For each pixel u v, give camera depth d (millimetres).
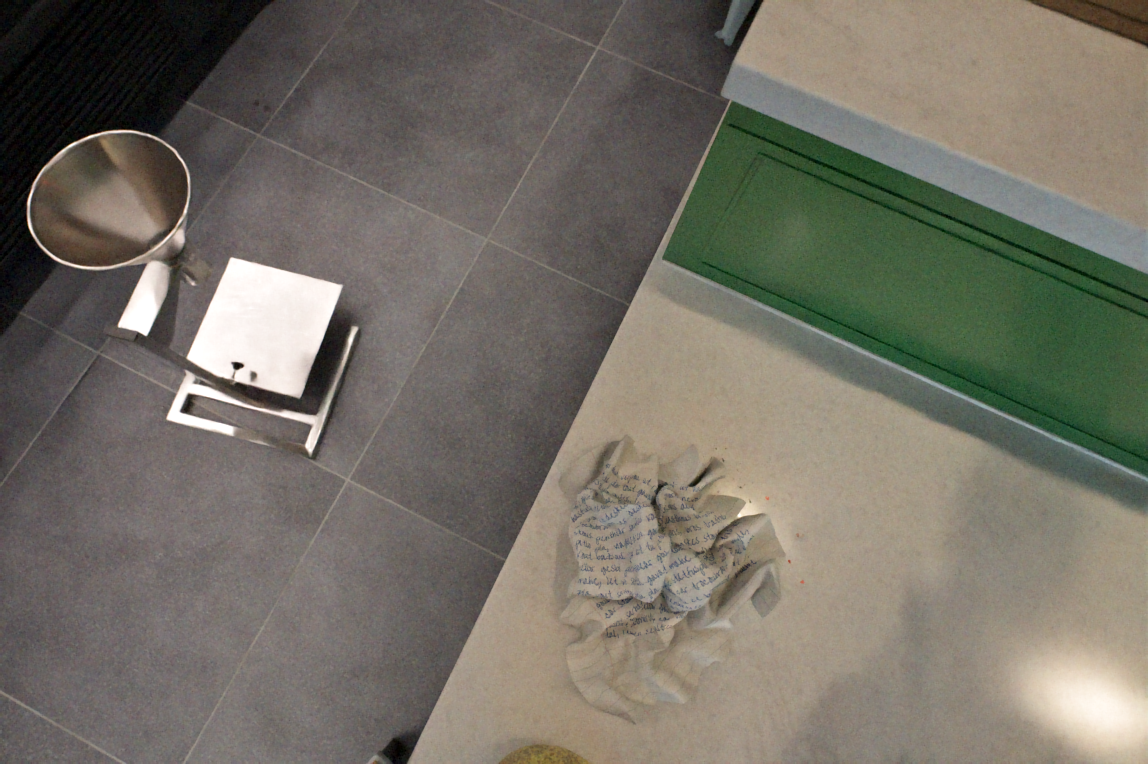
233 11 1515
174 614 1138
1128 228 252
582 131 1453
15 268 1236
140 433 1227
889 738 376
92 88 1201
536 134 1447
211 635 1131
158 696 1101
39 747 1073
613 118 1466
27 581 1146
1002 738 379
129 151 808
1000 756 376
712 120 1473
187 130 1419
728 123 312
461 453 1237
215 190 1380
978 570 406
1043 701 385
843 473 420
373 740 1093
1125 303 299
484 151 1430
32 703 1091
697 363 438
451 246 1361
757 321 449
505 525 1201
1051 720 382
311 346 1194
